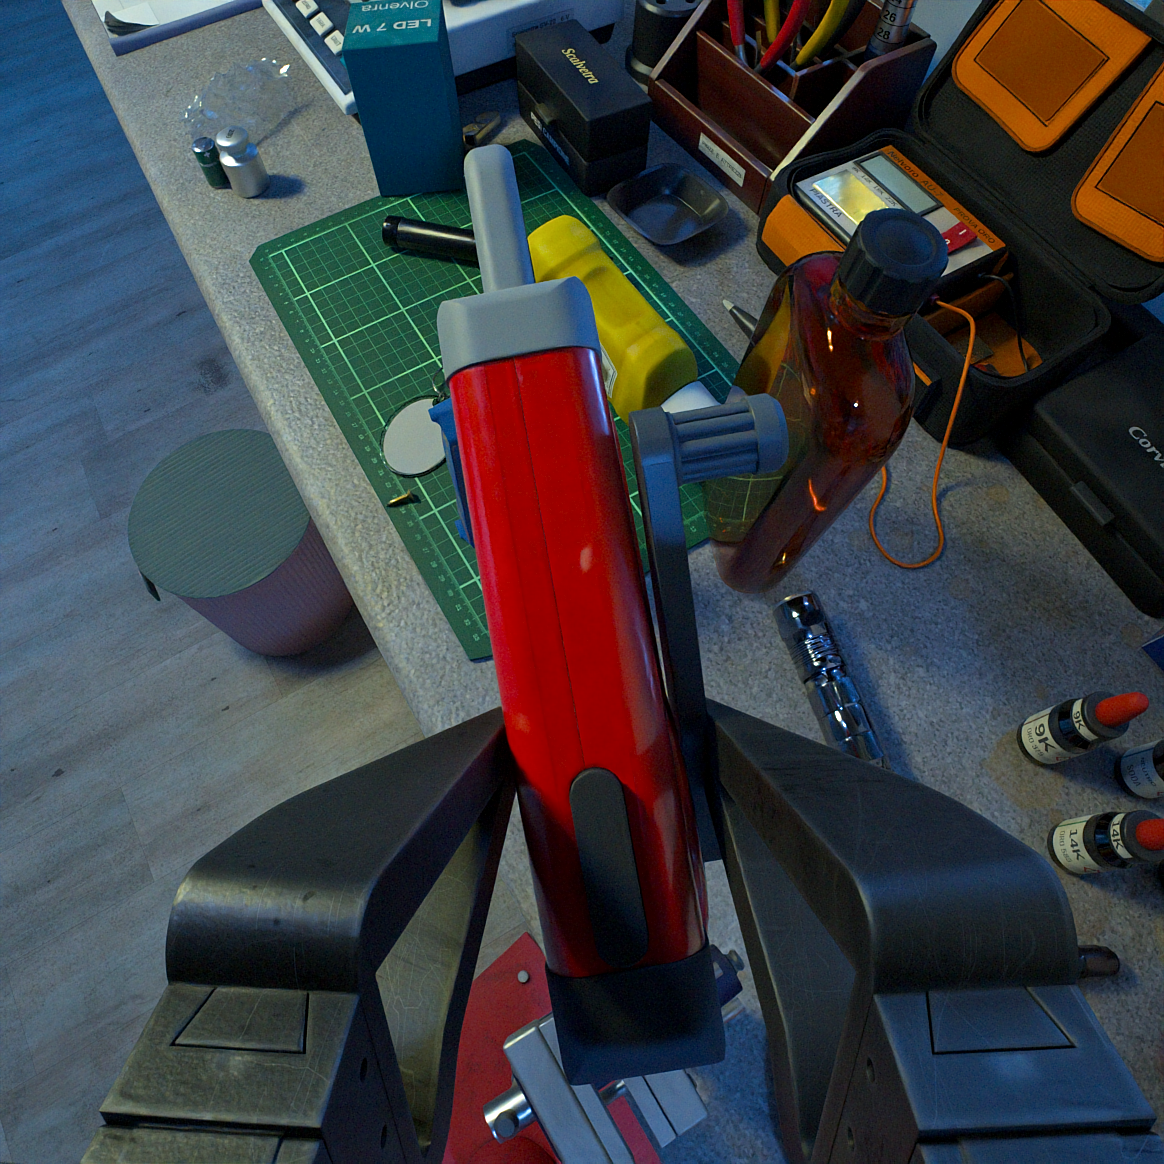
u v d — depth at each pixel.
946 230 0.459
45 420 1.678
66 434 1.661
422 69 0.462
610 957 0.110
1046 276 0.450
